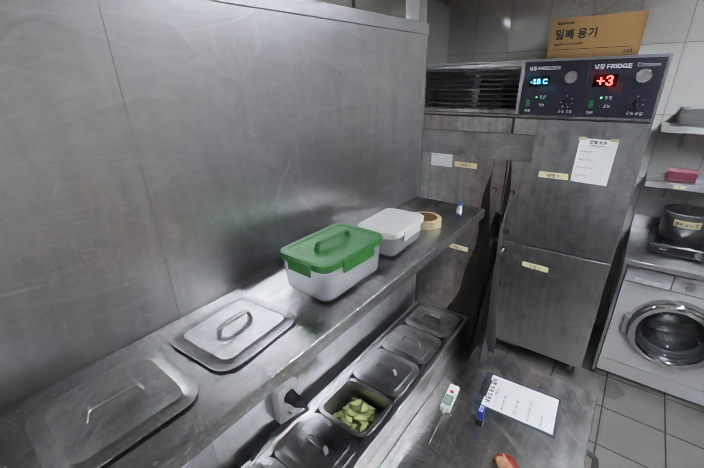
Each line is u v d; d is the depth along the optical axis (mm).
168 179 613
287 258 717
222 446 853
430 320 1406
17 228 473
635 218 2515
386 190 1182
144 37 539
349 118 953
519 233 2265
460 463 1006
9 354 496
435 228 1056
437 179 2481
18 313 494
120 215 568
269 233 822
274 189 804
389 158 1152
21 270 486
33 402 511
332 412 1103
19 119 451
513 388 1244
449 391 1218
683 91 2177
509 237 2311
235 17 643
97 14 489
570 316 2244
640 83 1690
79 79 489
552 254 2186
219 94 652
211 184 680
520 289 2382
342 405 1141
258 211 783
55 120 479
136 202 582
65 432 456
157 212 610
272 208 812
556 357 2387
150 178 589
